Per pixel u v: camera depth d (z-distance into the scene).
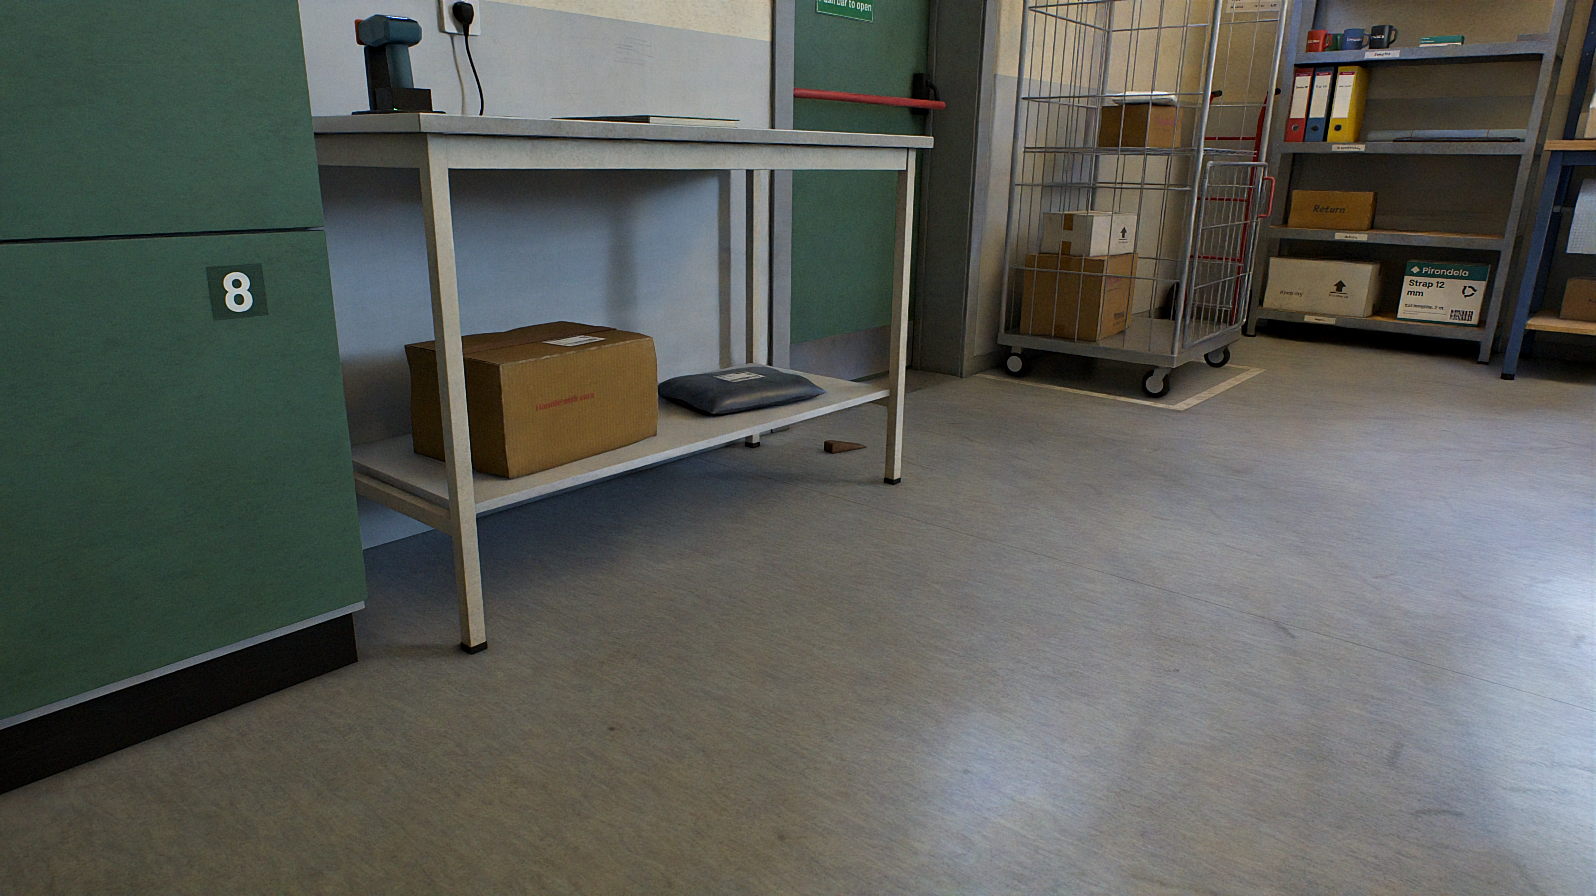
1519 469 2.749
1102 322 3.663
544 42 2.168
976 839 1.217
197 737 1.404
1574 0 4.062
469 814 1.249
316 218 1.387
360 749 1.381
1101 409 3.349
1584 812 1.285
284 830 1.214
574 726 1.445
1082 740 1.428
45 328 1.174
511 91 2.130
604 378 1.874
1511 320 4.442
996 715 1.490
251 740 1.399
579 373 1.821
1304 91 4.469
